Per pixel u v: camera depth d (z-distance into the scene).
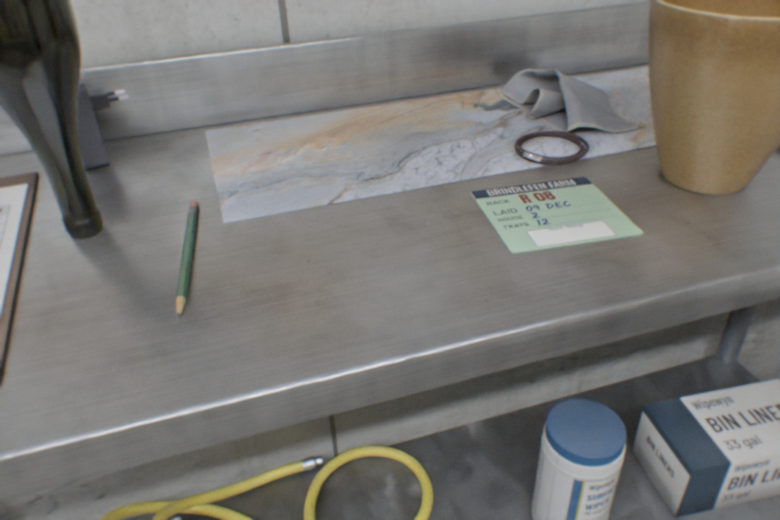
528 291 0.453
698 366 1.231
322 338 0.418
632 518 0.966
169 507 0.894
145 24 0.670
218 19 0.689
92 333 0.429
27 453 0.349
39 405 0.376
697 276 0.462
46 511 0.984
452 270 0.478
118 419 0.365
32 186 0.608
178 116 0.713
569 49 0.821
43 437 0.355
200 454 1.021
